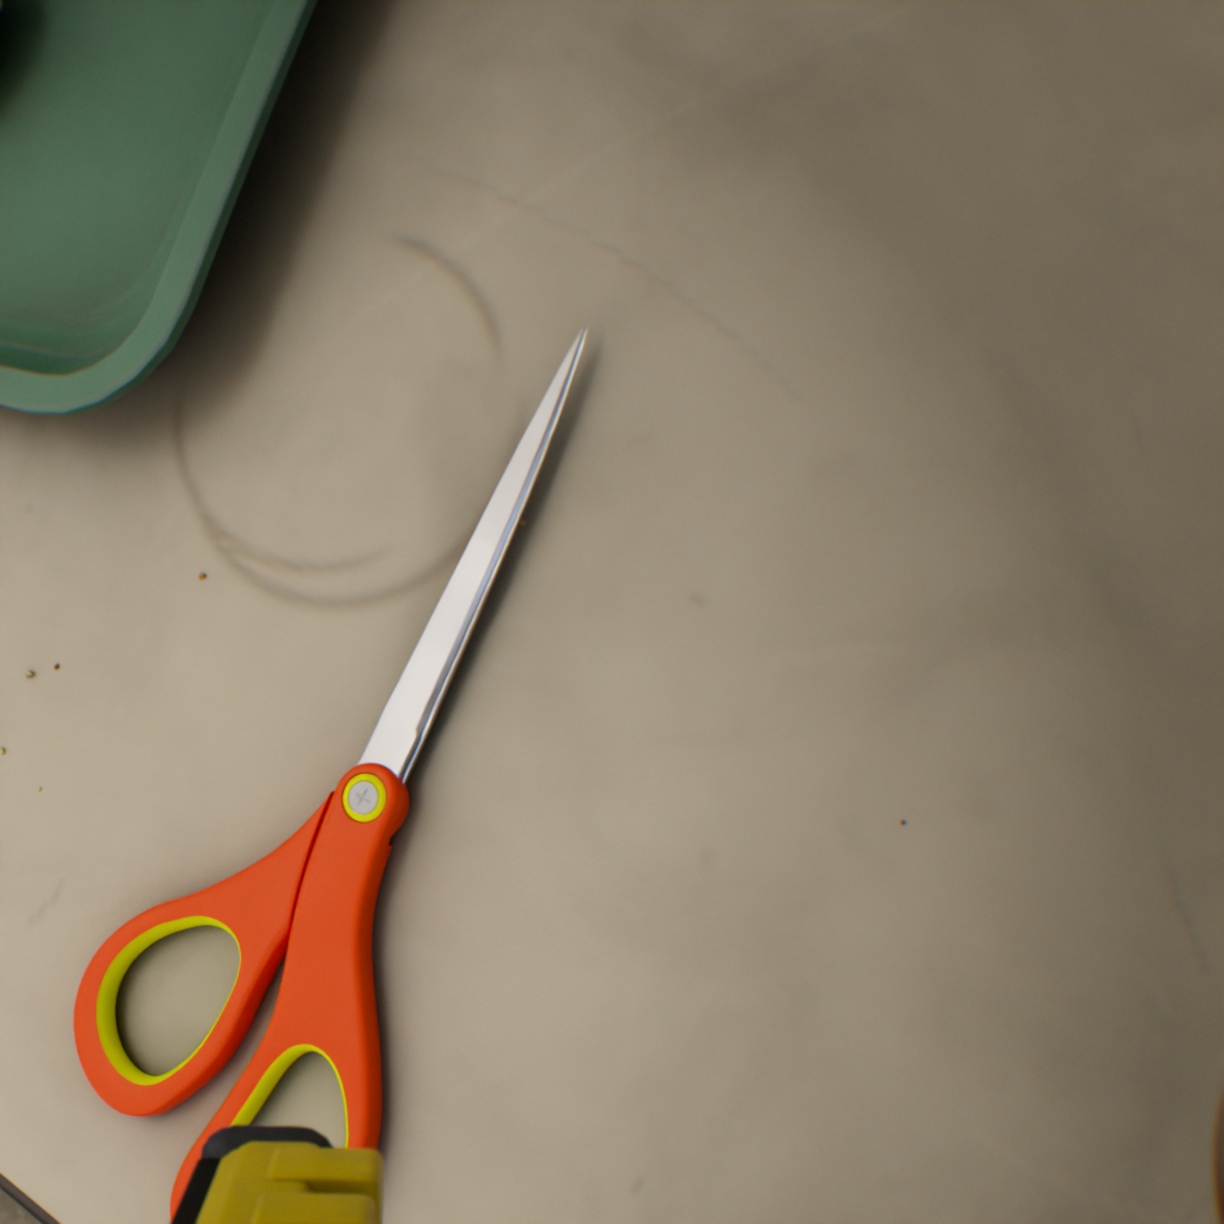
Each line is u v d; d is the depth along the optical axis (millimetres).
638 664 273
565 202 280
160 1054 331
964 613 237
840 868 251
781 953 257
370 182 306
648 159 269
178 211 329
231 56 322
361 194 307
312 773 312
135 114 338
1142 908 217
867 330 245
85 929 343
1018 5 215
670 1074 268
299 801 314
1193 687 210
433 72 296
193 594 329
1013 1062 231
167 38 333
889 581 245
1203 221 198
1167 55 199
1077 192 213
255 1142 158
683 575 268
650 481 272
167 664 333
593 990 277
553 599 283
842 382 249
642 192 270
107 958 330
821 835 253
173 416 334
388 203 303
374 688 305
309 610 313
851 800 250
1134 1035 217
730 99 257
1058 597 226
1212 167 196
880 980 246
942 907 240
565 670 282
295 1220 139
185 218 307
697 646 267
